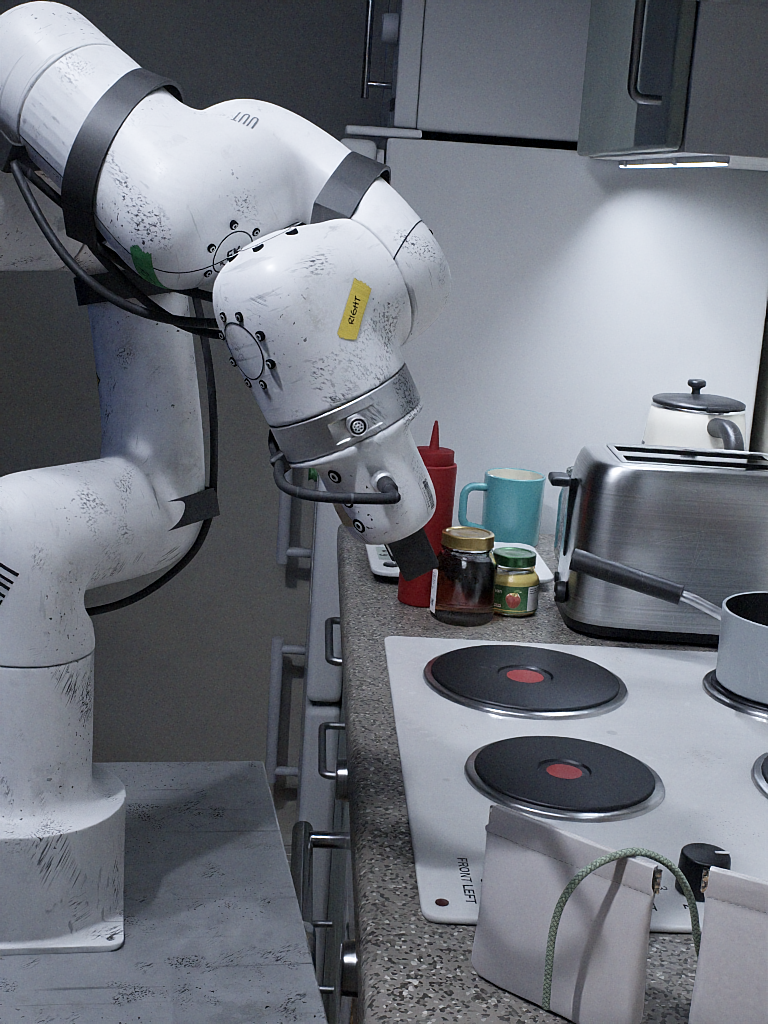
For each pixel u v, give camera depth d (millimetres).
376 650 1453
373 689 1342
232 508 2583
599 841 1044
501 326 1954
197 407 936
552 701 1301
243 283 691
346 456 708
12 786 865
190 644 2638
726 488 1498
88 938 878
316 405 701
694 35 1382
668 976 881
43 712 859
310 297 687
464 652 1421
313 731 2075
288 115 759
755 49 1379
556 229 1928
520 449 1994
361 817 1074
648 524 1503
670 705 1336
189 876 973
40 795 870
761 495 1500
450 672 1360
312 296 687
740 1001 781
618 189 1920
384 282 709
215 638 2637
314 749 2081
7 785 865
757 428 2076
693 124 1392
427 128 1945
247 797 1102
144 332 922
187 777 1131
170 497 915
